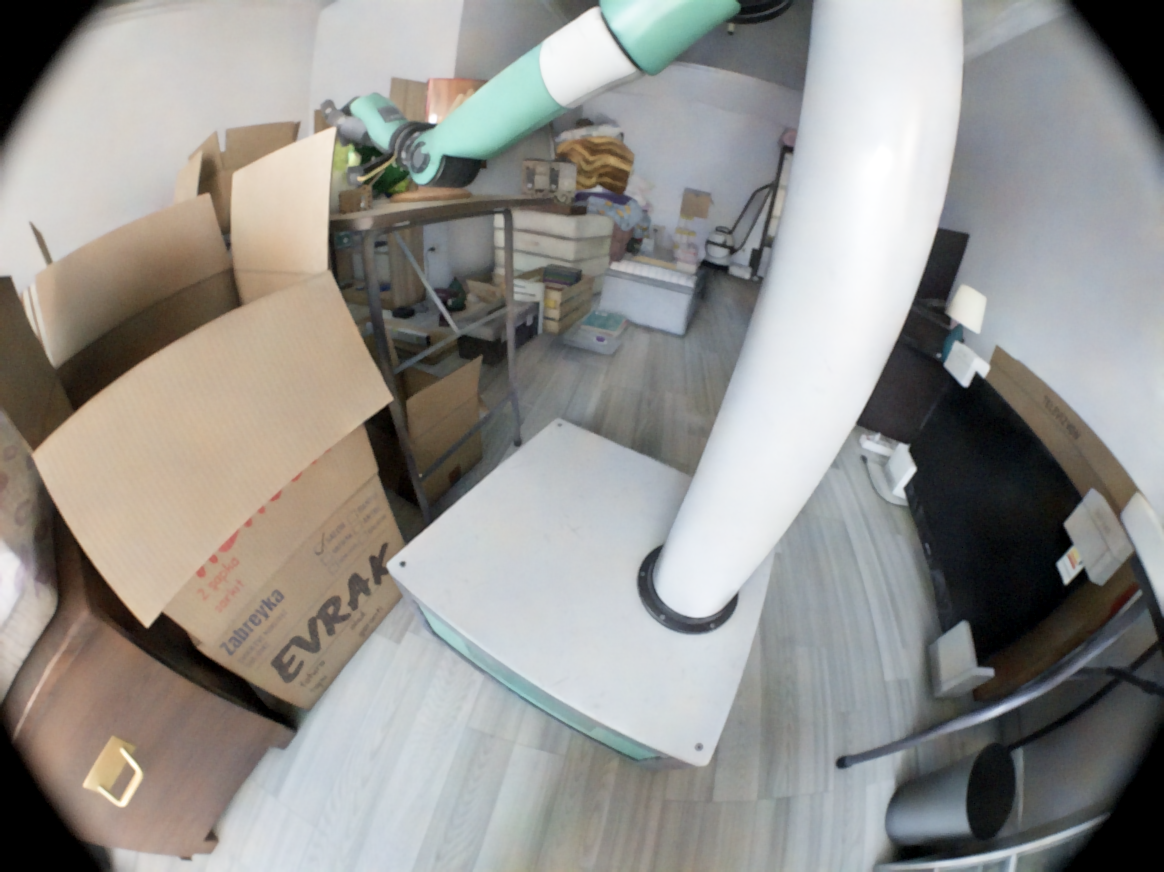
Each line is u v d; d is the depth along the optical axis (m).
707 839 0.358
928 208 0.134
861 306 0.185
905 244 0.152
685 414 1.408
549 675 0.378
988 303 0.953
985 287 0.969
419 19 1.069
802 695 0.586
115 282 0.217
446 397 0.816
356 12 1.033
